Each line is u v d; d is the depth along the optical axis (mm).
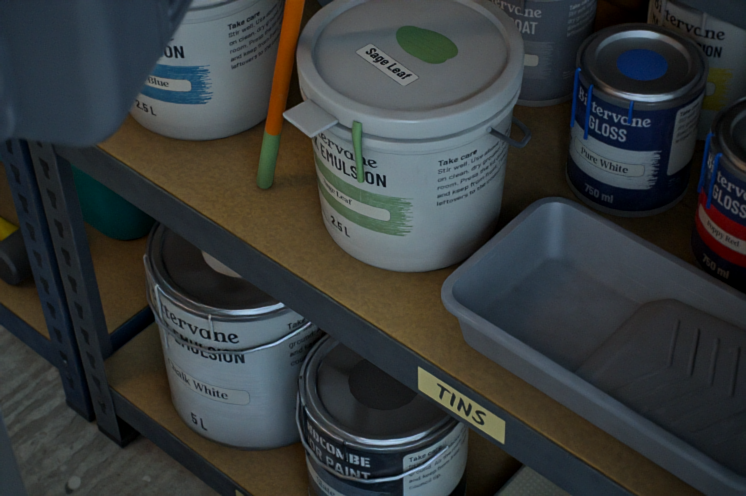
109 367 1534
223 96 1193
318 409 1286
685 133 1104
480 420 1042
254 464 1441
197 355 1369
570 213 1090
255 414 1413
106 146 1223
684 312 1045
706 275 1034
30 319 1585
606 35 1124
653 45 1122
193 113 1200
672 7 1147
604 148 1112
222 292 1341
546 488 1377
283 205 1168
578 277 1100
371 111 996
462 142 1014
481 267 1055
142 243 1665
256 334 1332
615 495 978
